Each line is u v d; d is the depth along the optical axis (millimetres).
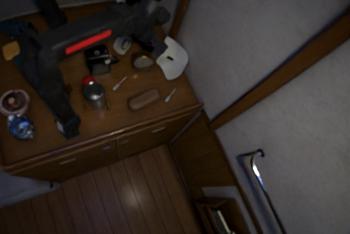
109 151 917
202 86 831
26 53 335
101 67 779
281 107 503
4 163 591
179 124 1007
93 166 1121
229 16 569
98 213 1256
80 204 1246
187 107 836
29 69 353
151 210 1352
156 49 646
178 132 1239
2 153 599
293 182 530
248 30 523
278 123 527
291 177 533
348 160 370
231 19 566
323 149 421
